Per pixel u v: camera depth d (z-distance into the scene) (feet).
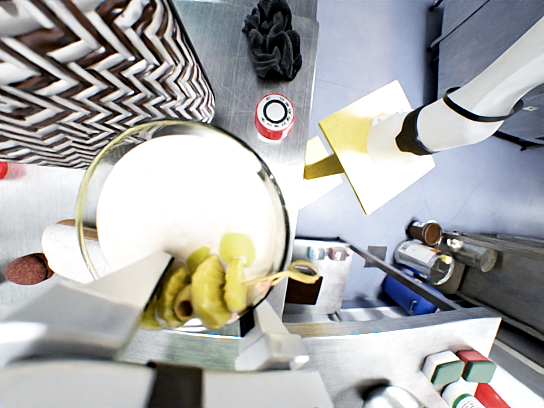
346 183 3.848
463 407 0.957
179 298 0.180
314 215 3.857
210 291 0.180
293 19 0.636
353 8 3.391
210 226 0.237
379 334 0.910
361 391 0.966
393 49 3.595
